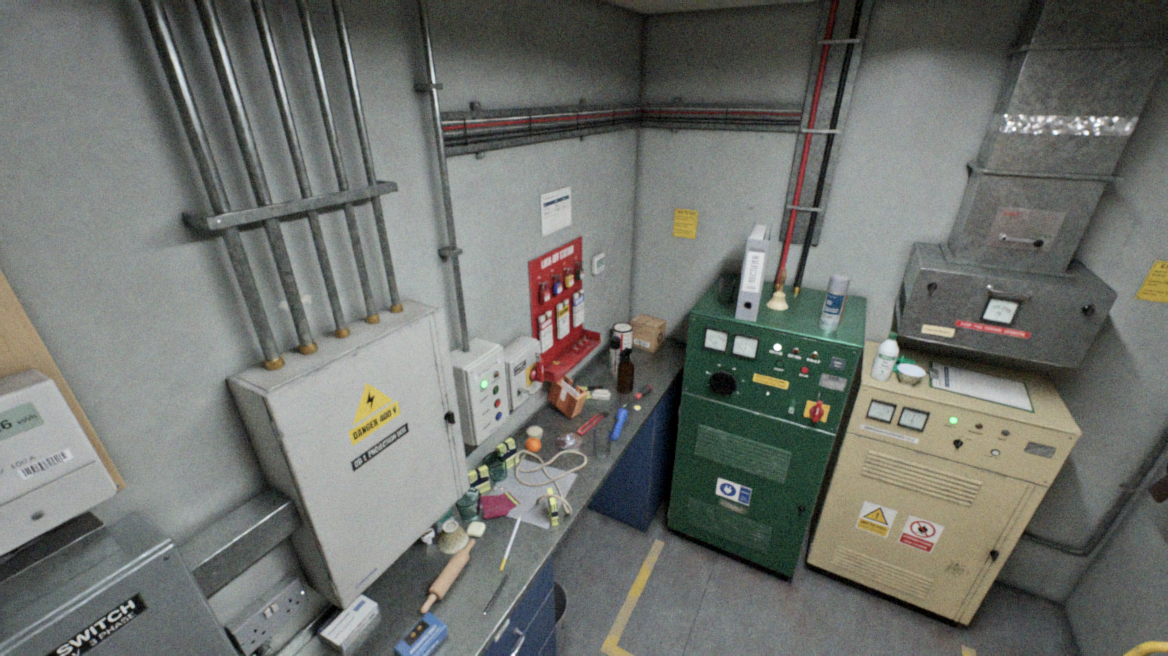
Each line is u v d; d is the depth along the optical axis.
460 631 1.206
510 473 1.699
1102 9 1.290
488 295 1.533
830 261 2.084
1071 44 1.328
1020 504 1.733
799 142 1.945
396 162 1.121
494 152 1.411
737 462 2.109
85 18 0.642
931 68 1.679
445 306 1.371
